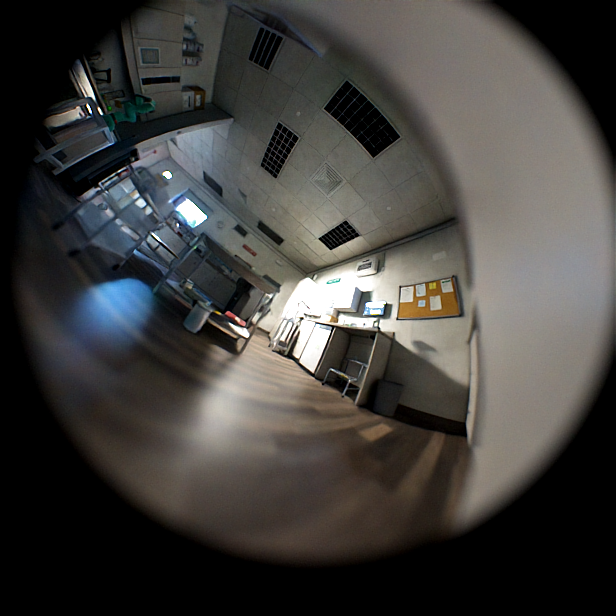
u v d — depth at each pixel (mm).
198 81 794
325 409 672
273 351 2028
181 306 1099
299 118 1538
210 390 364
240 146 2234
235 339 1457
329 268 4513
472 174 95
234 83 1074
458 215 230
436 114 82
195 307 875
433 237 1940
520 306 55
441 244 1725
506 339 79
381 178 1904
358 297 2500
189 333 737
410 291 1750
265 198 3335
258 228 4640
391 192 2010
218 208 4180
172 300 1019
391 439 363
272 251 5166
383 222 2550
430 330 1180
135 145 572
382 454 247
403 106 133
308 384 1131
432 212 1877
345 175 2131
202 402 268
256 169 2657
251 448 182
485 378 137
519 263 55
